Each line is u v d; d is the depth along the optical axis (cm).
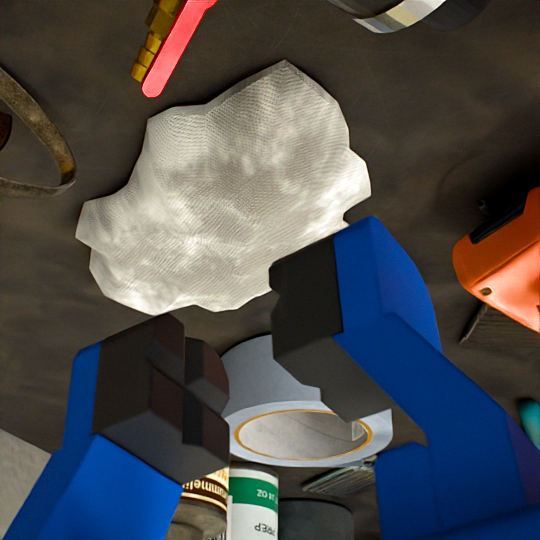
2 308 52.4
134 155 40.3
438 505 8.1
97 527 11.5
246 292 45.7
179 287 44.6
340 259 10.8
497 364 57.8
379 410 11.4
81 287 50.3
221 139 36.6
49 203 43.5
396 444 69.9
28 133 39.2
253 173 36.7
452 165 40.6
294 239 41.0
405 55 34.9
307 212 39.9
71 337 55.4
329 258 10.9
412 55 34.9
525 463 8.2
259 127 35.8
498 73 35.7
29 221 44.9
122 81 36.4
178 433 11.7
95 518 11.5
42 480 11.5
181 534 59.0
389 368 9.4
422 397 8.9
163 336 12.2
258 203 37.3
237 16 33.4
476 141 39.2
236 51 34.9
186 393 12.4
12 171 41.5
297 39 34.3
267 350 53.7
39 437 69.7
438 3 18.4
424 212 43.7
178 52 25.7
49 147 37.5
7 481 72.7
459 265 41.9
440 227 44.8
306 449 59.9
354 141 39.3
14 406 64.6
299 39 34.3
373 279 10.3
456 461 8.3
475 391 8.6
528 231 39.3
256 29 33.9
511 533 6.9
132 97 37.2
